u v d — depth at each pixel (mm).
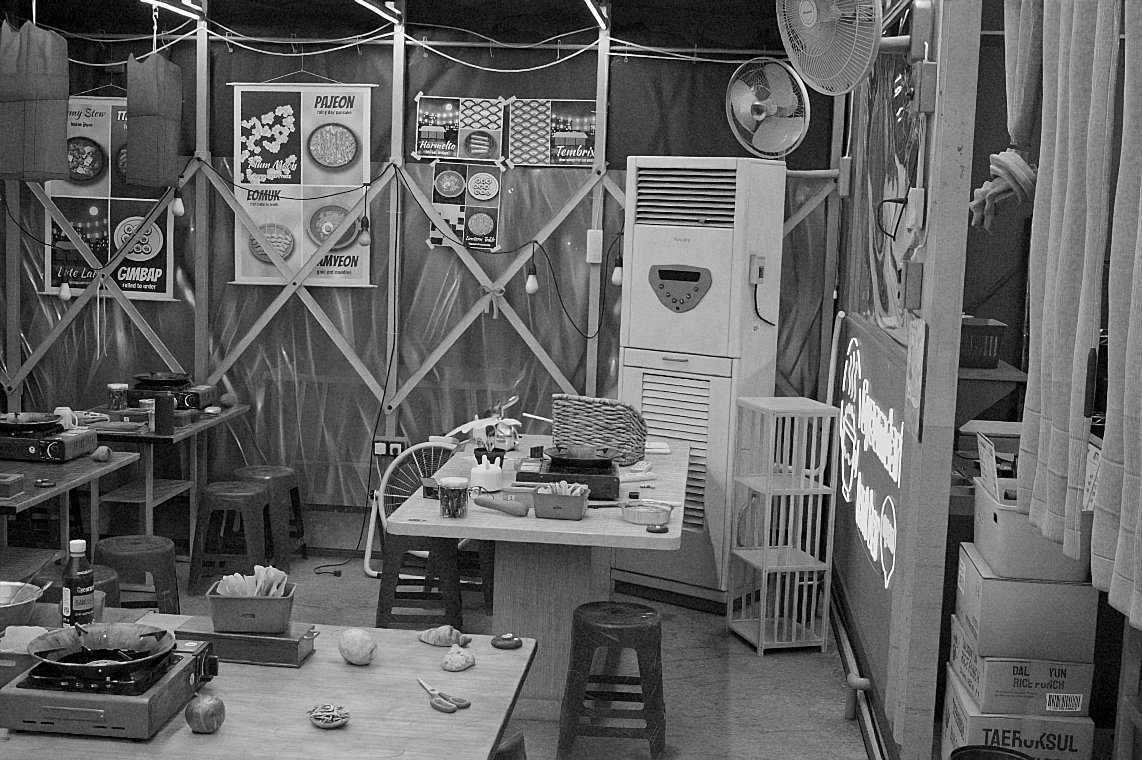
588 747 4800
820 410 5780
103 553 5306
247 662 3151
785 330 8330
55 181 7180
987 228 3729
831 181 6744
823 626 5907
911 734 4054
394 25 6879
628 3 6778
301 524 7092
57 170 5306
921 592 4005
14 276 7205
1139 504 2435
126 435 6124
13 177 5257
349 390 8624
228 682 3034
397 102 6918
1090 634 3617
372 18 6979
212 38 6998
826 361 6858
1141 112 2559
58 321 7585
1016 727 3627
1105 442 2686
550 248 8410
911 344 4264
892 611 4409
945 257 3896
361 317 8567
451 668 3151
